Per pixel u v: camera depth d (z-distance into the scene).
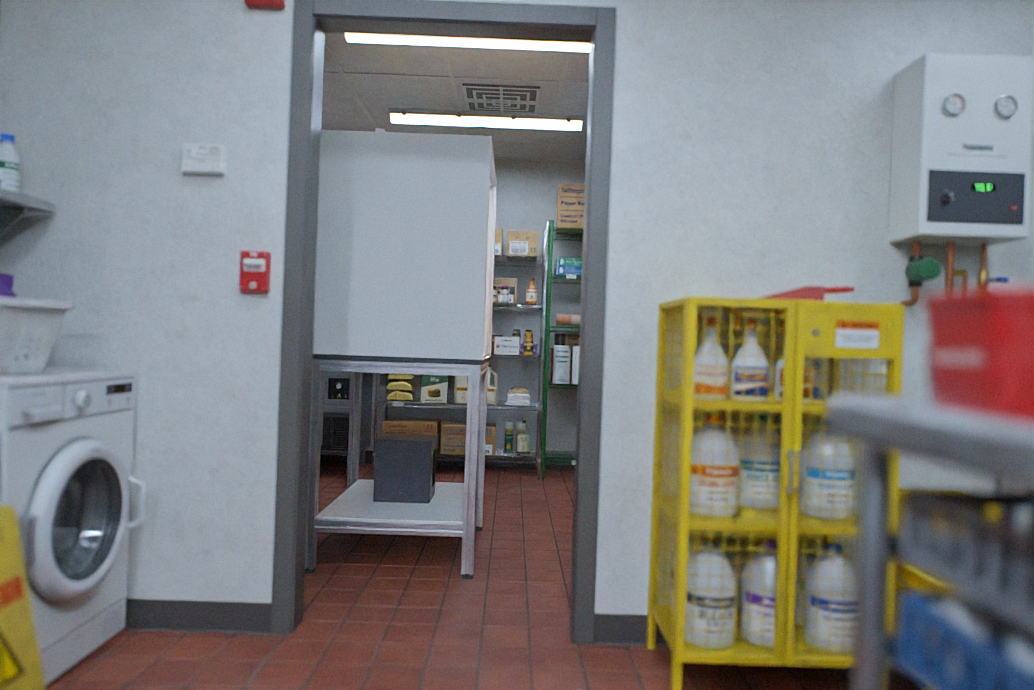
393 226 2.976
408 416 5.702
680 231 2.400
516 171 5.714
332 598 2.720
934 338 0.981
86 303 2.376
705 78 2.402
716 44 2.402
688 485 1.985
